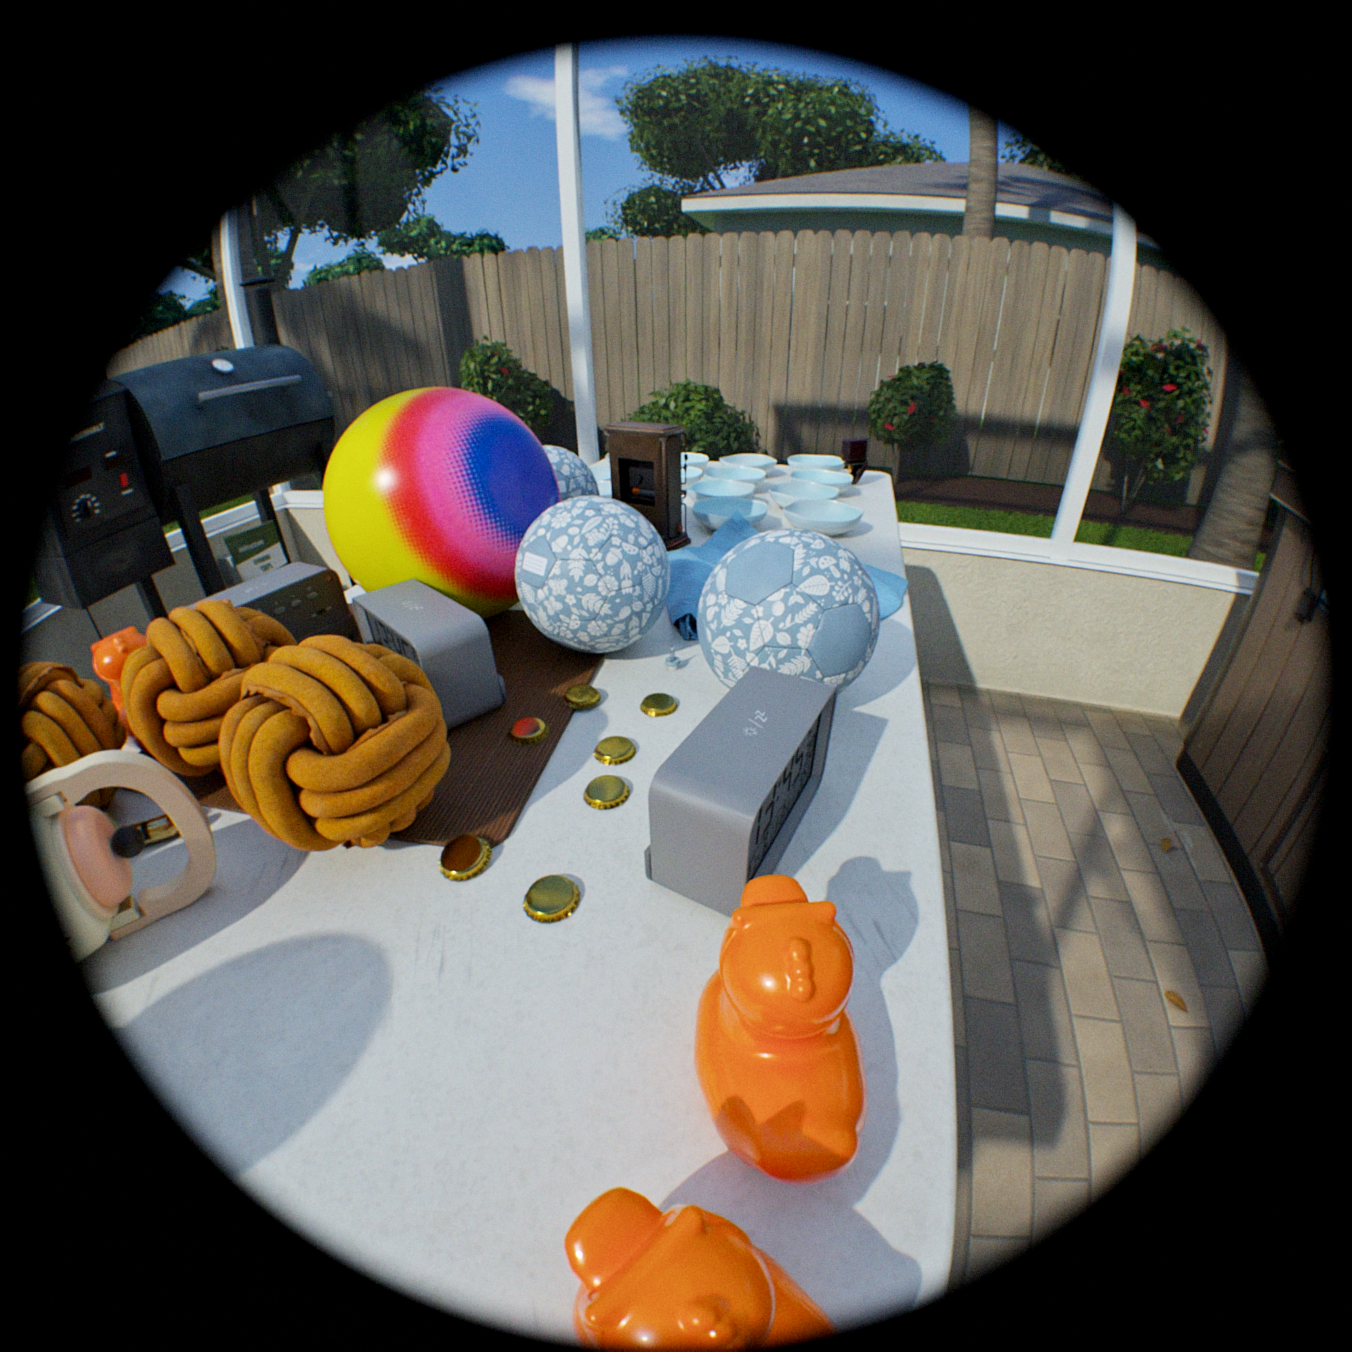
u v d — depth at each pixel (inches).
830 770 15.73
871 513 37.49
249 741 10.48
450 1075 9.09
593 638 18.97
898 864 12.92
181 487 51.94
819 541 15.63
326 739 10.73
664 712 17.96
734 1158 8.06
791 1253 6.91
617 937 11.45
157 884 12.16
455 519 18.37
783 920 7.83
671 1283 4.41
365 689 11.27
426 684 13.48
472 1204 7.43
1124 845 49.73
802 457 48.33
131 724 12.96
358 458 17.87
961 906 45.26
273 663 11.24
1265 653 45.06
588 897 12.29
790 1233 7.15
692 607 22.27
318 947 11.08
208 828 11.47
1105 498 163.61
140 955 10.49
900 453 160.71
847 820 14.12
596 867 12.98
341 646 11.78
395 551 18.47
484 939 11.39
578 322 64.70
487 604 21.25
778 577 14.93
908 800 14.68
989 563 65.11
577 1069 9.25
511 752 16.29
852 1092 7.59
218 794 14.70
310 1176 7.47
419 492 17.80
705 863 10.91
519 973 10.77
